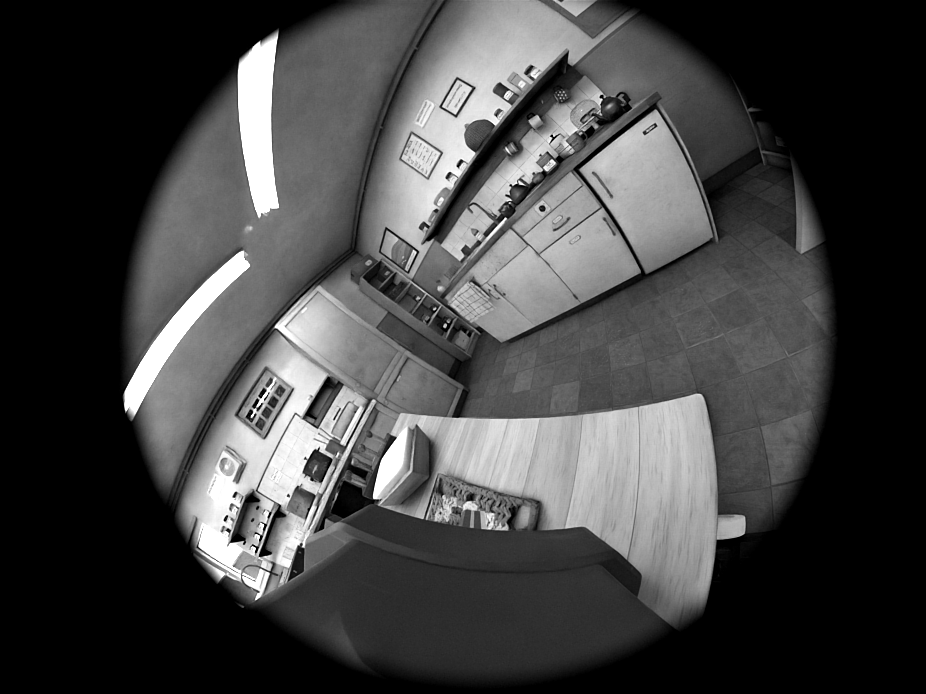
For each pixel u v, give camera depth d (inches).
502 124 32.66
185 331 15.54
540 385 51.24
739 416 10.76
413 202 64.61
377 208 70.06
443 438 10.26
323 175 40.43
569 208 32.99
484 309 62.99
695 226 22.39
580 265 42.00
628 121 15.57
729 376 14.28
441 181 55.57
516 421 6.77
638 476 2.59
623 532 2.01
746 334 13.41
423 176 54.74
